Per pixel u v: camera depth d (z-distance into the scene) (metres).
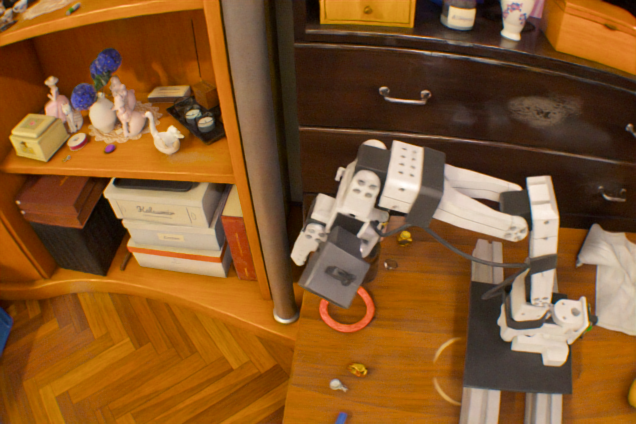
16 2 0.745
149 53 1.001
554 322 0.431
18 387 0.978
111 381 1.035
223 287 1.180
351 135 0.689
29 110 1.021
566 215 0.753
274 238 0.839
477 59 0.551
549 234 0.317
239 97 0.606
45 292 1.192
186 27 0.940
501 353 0.476
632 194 0.680
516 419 0.452
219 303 1.143
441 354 0.529
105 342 1.122
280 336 1.085
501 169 0.696
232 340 1.144
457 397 0.484
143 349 1.114
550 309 0.431
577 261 0.616
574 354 0.504
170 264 1.193
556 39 0.529
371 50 0.571
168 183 1.023
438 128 0.654
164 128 0.965
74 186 1.009
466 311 0.573
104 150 0.913
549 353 0.452
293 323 1.099
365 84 0.614
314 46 0.576
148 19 0.925
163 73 1.047
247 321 1.106
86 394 0.997
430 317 0.570
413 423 0.465
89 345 1.111
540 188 0.323
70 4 0.653
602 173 0.659
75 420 0.935
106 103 0.919
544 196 0.315
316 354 0.539
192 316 1.196
